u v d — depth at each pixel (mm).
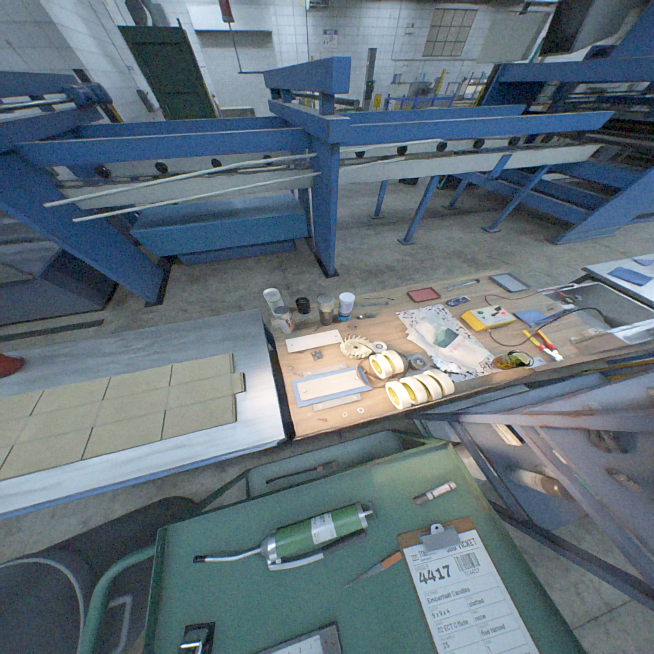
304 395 695
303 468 1120
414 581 491
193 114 3960
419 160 1906
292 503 589
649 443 536
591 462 511
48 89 1677
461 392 720
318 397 697
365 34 7653
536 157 2161
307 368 788
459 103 6613
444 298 1027
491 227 3064
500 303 999
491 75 3074
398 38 7921
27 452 620
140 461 617
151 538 810
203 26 6600
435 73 9048
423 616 460
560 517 695
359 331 900
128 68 4329
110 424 668
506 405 933
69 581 849
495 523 557
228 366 798
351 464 1128
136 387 748
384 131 1642
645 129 2277
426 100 5931
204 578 502
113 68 3672
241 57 7460
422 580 492
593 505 474
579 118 1907
